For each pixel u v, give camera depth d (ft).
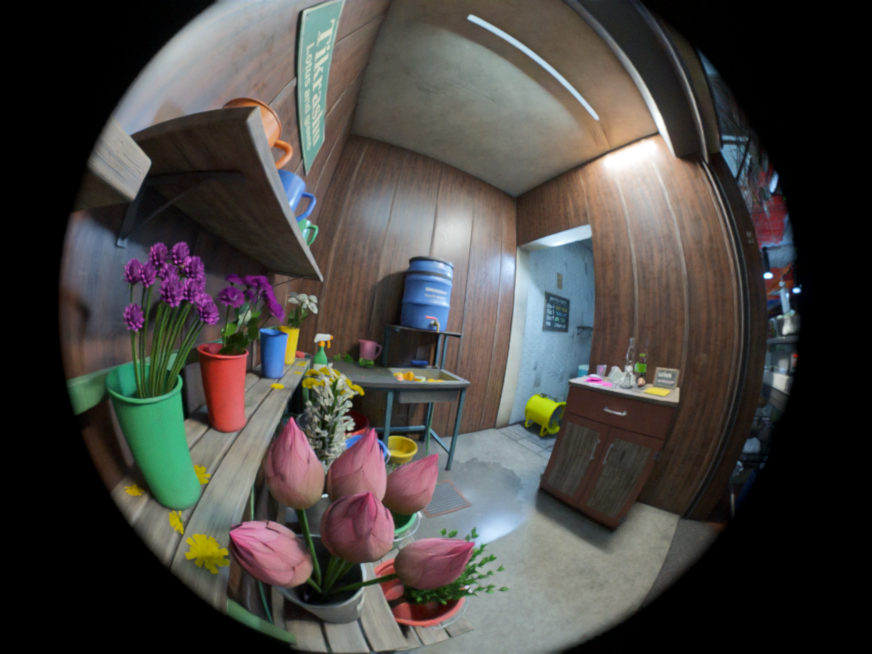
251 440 0.758
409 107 4.027
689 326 1.984
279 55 0.498
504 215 7.278
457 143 5.296
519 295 7.311
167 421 0.217
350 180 5.046
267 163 0.426
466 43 1.942
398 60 2.508
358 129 4.842
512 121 3.990
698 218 1.623
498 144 5.007
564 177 5.326
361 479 0.390
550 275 8.309
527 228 6.934
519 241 7.280
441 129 4.788
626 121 2.325
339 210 4.946
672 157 1.813
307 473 0.344
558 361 8.502
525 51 1.735
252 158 0.363
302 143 1.887
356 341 5.089
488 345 6.740
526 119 3.780
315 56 0.858
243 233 0.952
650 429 1.683
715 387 1.104
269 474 0.300
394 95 3.605
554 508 2.500
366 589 0.411
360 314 5.153
